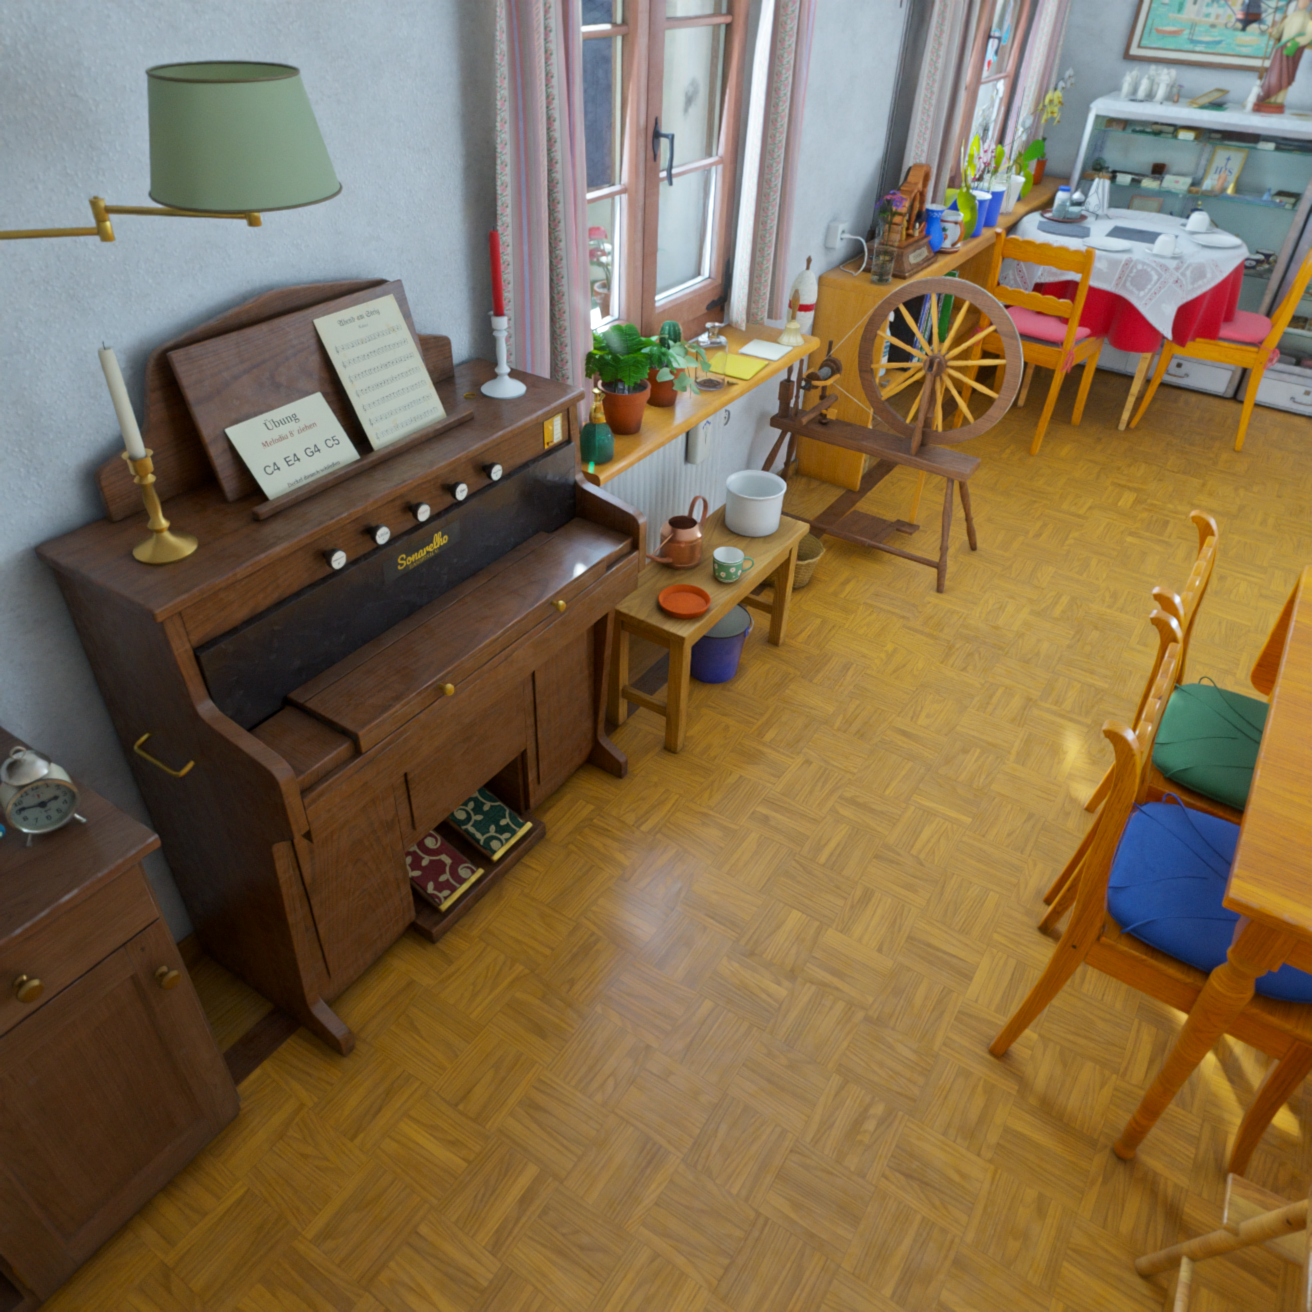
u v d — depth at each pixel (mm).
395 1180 1781
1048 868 2420
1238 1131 1768
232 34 1509
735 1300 1644
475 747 2113
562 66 1904
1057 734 2822
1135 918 1697
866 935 2243
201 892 1948
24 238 1267
